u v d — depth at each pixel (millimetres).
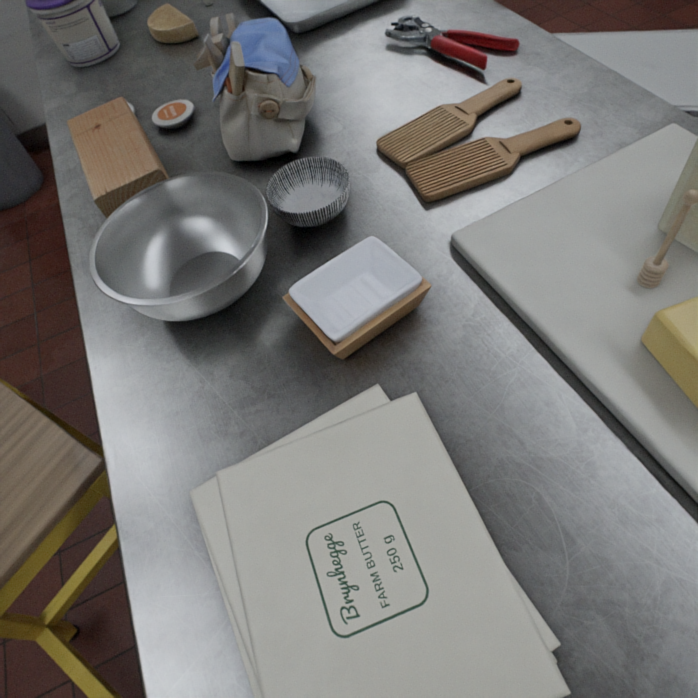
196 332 573
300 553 412
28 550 560
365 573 396
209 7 1062
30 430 642
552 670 343
